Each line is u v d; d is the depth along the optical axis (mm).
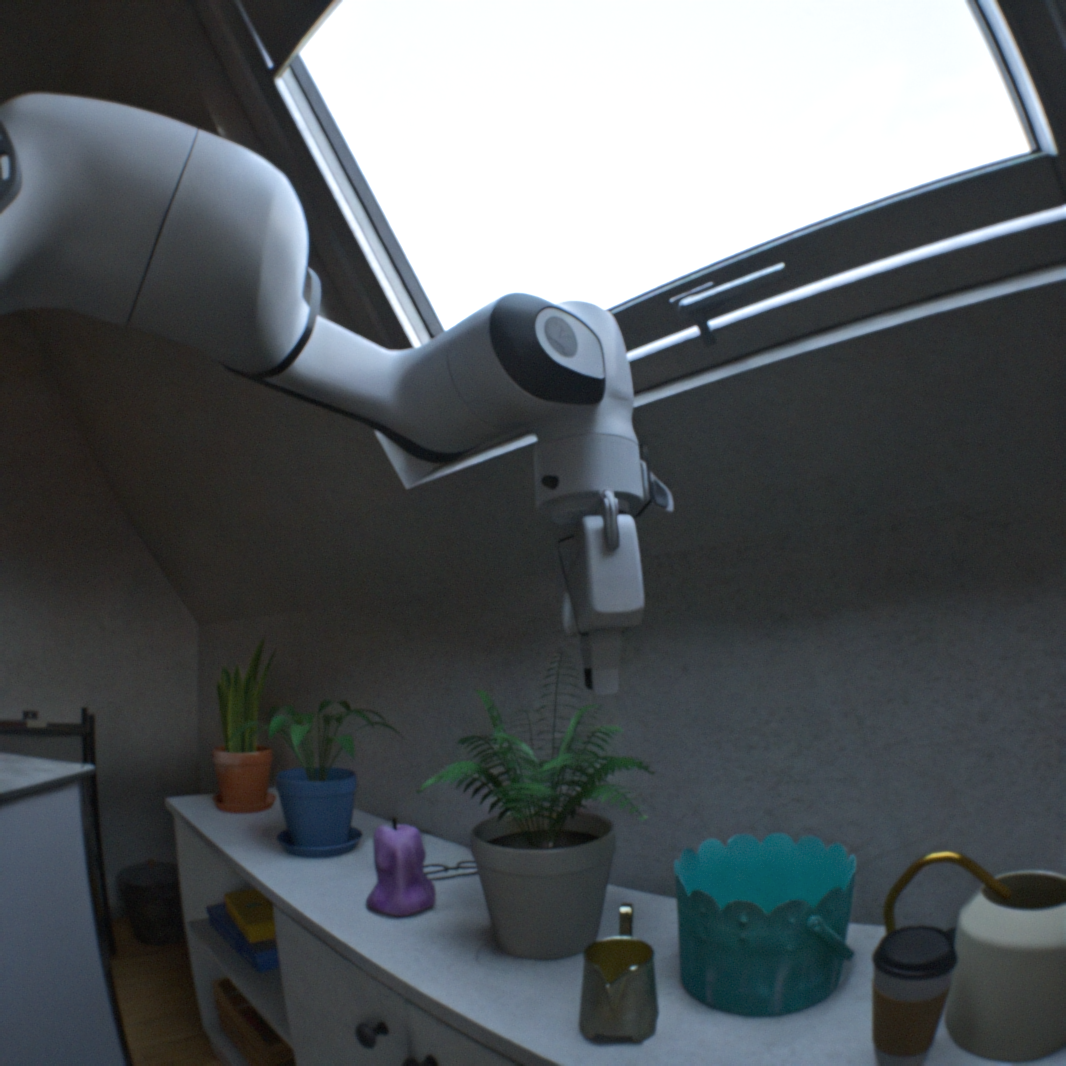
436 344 413
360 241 851
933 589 545
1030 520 478
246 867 776
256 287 247
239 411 1159
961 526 531
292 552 1351
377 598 1245
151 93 795
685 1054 348
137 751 1870
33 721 1489
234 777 1093
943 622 533
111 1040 593
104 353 1416
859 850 550
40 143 154
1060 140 341
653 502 474
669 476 722
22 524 1670
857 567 608
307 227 891
